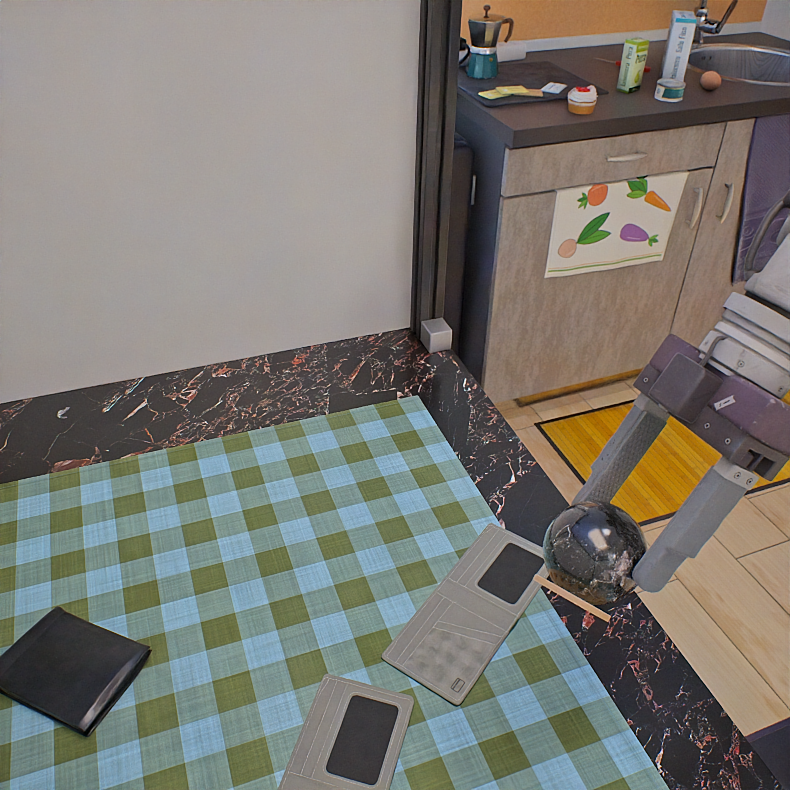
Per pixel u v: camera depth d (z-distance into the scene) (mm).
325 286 1143
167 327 1091
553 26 2184
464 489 948
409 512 915
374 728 697
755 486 2039
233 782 659
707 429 509
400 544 875
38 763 669
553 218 1846
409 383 1122
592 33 2242
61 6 827
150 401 1077
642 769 674
